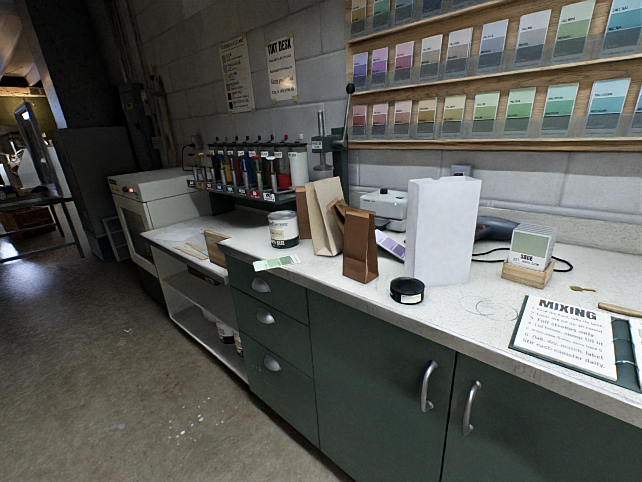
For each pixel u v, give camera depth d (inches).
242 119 78.43
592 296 28.66
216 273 52.19
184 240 68.86
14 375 72.99
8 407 64.28
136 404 63.11
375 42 48.80
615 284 30.35
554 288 30.31
